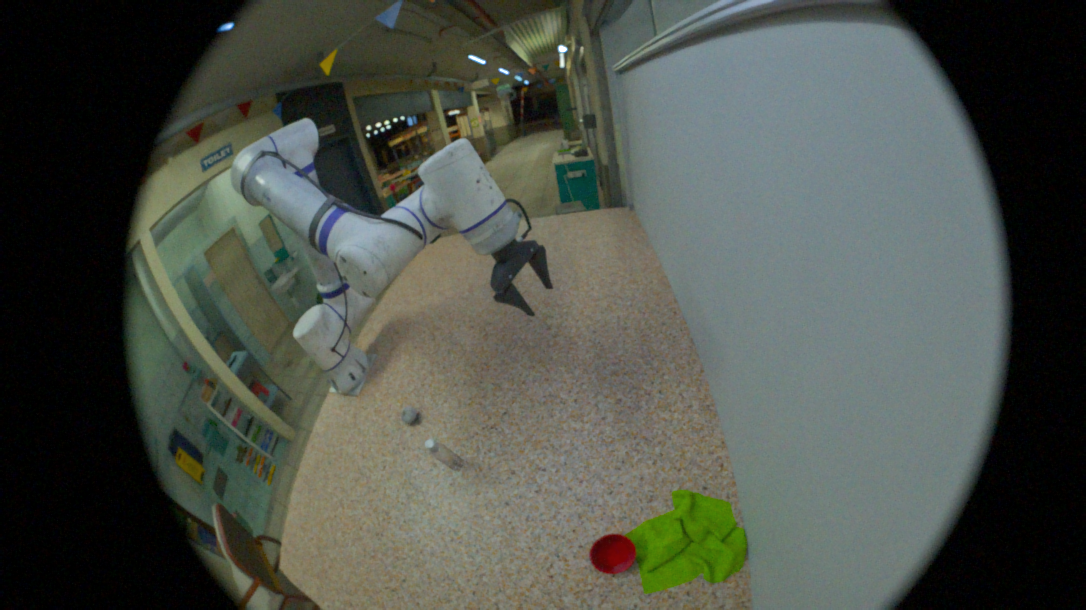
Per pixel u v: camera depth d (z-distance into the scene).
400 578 0.334
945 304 0.056
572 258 1.163
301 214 0.314
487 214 0.425
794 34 0.115
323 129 1.919
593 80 1.530
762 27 0.153
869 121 0.092
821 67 0.112
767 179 0.294
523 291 1.045
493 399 0.711
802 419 0.259
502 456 0.586
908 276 0.097
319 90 1.628
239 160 0.244
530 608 0.308
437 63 3.434
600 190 4.229
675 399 0.628
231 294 1.813
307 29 0.575
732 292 0.477
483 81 5.291
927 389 0.070
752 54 0.204
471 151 0.385
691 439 0.543
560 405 0.673
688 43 0.345
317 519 0.407
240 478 0.991
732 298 0.480
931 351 0.071
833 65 0.096
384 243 0.358
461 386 0.756
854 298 0.173
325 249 0.338
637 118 0.934
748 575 0.274
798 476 0.242
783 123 0.217
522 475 0.546
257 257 2.253
